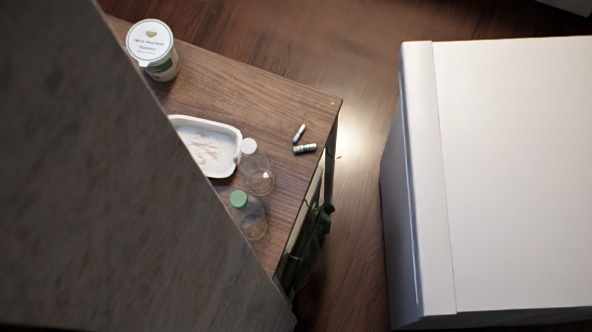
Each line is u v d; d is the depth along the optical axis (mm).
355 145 2138
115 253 289
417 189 1194
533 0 2261
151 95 265
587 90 1237
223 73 1242
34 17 171
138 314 356
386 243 1943
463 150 1210
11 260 204
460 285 1151
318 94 1232
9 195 190
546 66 1249
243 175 1194
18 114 180
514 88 1239
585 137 1215
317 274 2039
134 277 327
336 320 2005
